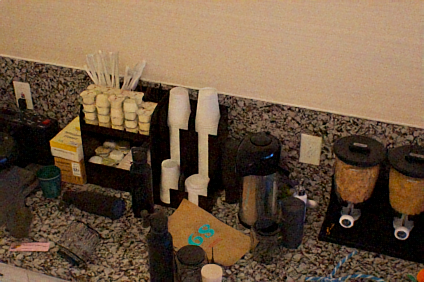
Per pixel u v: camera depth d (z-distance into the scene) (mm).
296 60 2178
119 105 2285
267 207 2232
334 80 2169
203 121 2279
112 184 2460
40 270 2137
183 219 2323
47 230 2277
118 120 2312
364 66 2109
